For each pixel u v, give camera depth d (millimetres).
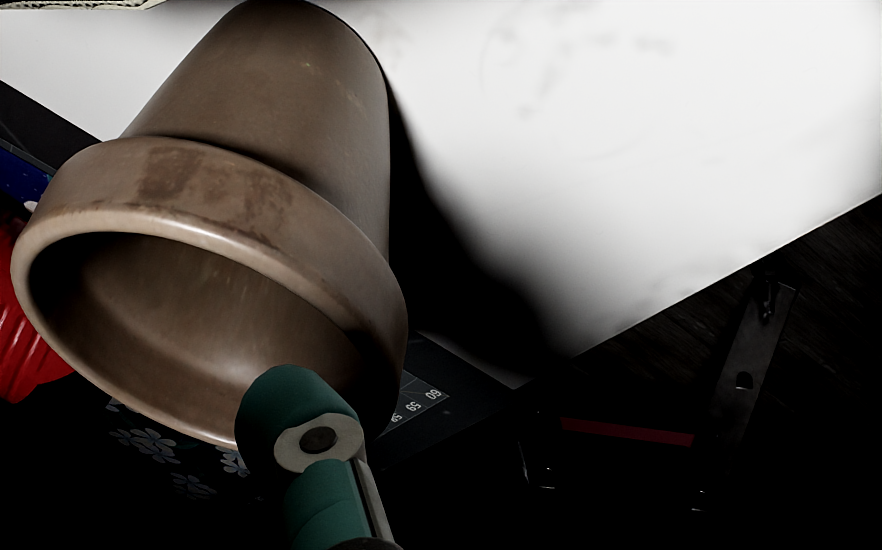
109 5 150
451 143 297
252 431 148
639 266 330
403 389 524
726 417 1671
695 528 1571
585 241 325
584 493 2032
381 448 605
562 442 1687
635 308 353
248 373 283
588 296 353
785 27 234
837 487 2620
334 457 134
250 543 4051
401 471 3227
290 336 285
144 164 192
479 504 3337
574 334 378
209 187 190
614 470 2843
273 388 151
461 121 287
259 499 749
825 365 2116
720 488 1602
